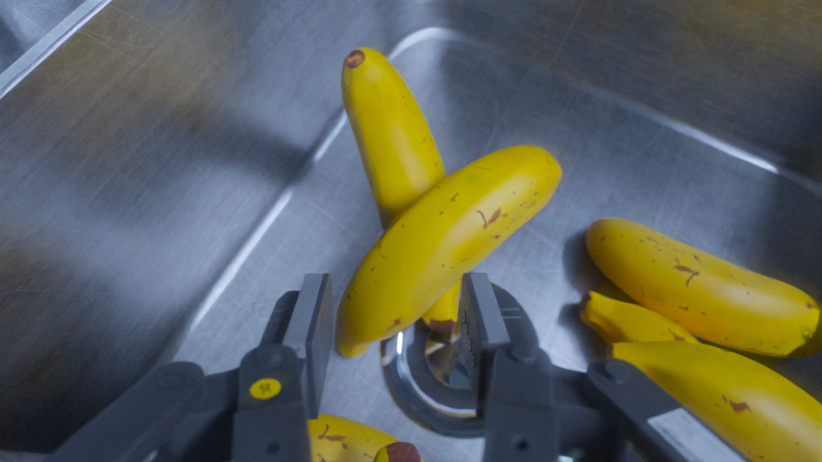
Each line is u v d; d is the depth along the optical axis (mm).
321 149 349
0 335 186
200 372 107
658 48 336
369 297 247
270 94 279
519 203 246
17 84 156
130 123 202
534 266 319
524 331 131
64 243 196
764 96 326
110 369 251
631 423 96
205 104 236
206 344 290
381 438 243
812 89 309
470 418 277
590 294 292
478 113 369
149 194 227
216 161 260
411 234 240
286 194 333
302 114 317
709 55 323
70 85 172
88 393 243
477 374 126
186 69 217
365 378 286
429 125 363
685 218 339
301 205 331
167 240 251
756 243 333
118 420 94
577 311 308
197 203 260
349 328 262
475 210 239
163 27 197
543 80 385
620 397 102
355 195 336
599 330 289
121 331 247
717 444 90
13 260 179
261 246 317
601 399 104
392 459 192
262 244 318
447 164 349
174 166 234
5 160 162
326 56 315
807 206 347
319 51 305
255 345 291
